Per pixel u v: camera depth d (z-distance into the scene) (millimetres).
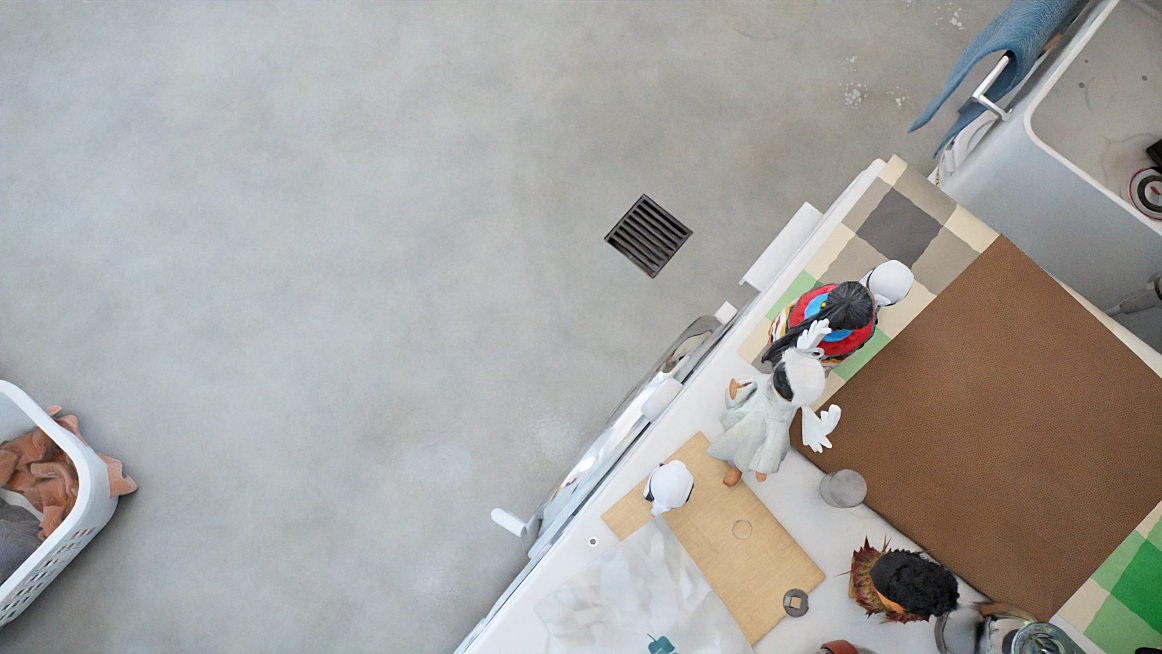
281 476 1692
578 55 1918
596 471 1028
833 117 1892
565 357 1757
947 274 849
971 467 803
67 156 1844
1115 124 1293
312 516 1675
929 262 852
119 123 1864
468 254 1805
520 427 1722
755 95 1902
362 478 1694
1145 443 811
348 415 1722
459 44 1921
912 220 861
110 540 1658
